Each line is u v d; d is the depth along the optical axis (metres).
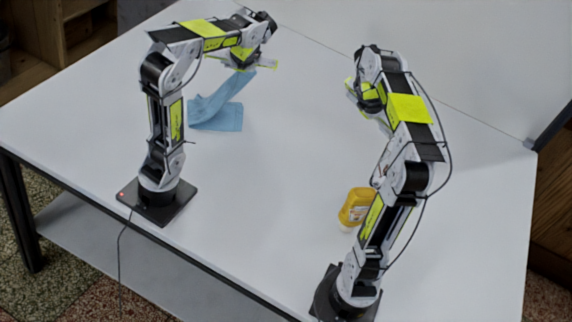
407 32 1.655
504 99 1.648
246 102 1.491
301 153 1.395
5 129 1.197
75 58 2.391
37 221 1.587
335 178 1.360
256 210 1.214
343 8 1.704
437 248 1.274
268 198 1.251
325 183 1.337
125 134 1.281
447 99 1.740
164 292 1.527
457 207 1.400
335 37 1.787
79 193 1.184
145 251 1.608
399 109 0.854
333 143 1.459
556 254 2.133
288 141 1.417
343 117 1.557
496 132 1.711
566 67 1.499
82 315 1.646
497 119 1.702
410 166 0.828
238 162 1.311
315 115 1.530
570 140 1.806
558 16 1.424
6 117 1.223
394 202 0.852
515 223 1.413
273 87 1.576
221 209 1.190
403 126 0.827
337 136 1.486
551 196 1.982
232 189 1.242
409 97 0.888
